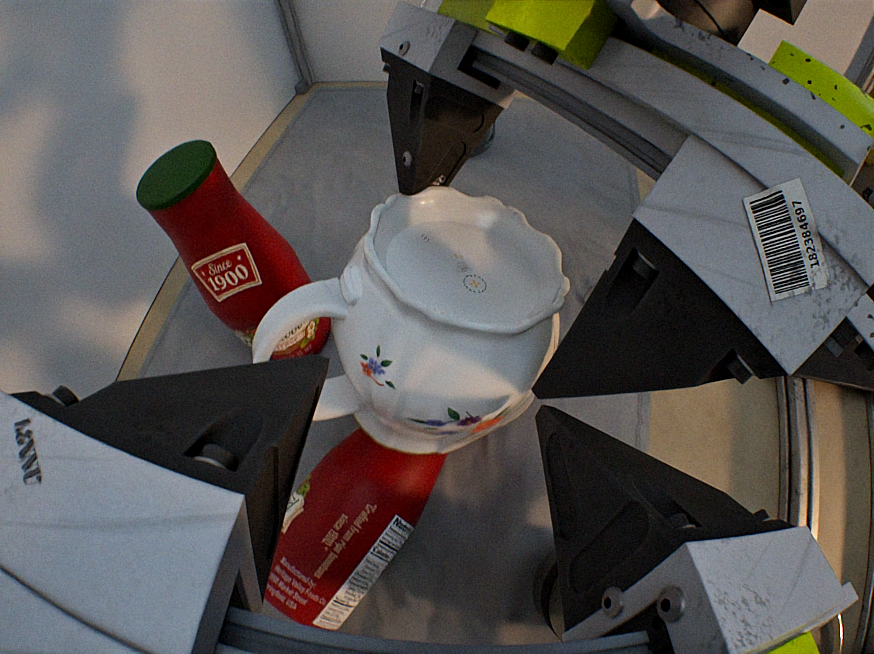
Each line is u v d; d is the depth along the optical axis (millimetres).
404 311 102
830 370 269
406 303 98
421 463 245
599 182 438
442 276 119
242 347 362
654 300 73
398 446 158
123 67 267
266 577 57
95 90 247
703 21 58
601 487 72
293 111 556
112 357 345
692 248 62
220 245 216
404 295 98
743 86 51
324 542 203
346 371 127
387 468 233
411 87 125
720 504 63
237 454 53
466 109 131
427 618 245
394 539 224
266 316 119
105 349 334
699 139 58
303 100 571
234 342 365
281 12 462
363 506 217
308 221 433
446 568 263
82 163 262
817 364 274
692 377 69
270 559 60
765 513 59
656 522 54
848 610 179
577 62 70
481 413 118
